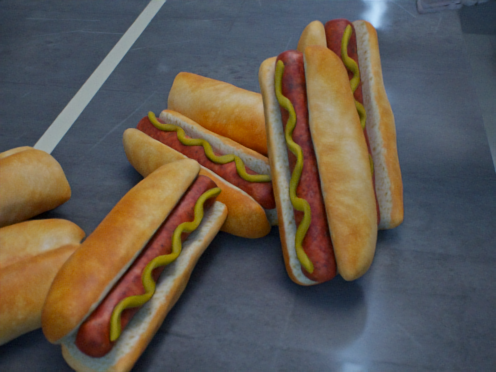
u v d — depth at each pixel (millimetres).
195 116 535
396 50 746
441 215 498
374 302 423
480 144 581
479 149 574
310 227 413
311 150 419
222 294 429
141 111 629
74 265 362
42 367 381
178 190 415
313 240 412
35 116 621
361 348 392
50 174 469
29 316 379
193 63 718
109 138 589
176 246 398
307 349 392
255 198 451
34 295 379
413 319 411
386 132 463
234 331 403
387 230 483
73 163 556
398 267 450
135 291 368
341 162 406
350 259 399
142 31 791
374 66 464
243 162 469
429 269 449
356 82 458
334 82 417
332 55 421
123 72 699
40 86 672
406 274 445
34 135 593
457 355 388
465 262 455
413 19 824
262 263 454
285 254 428
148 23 812
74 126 606
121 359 355
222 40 769
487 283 438
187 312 416
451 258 458
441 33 787
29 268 384
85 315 341
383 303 423
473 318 412
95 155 566
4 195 446
